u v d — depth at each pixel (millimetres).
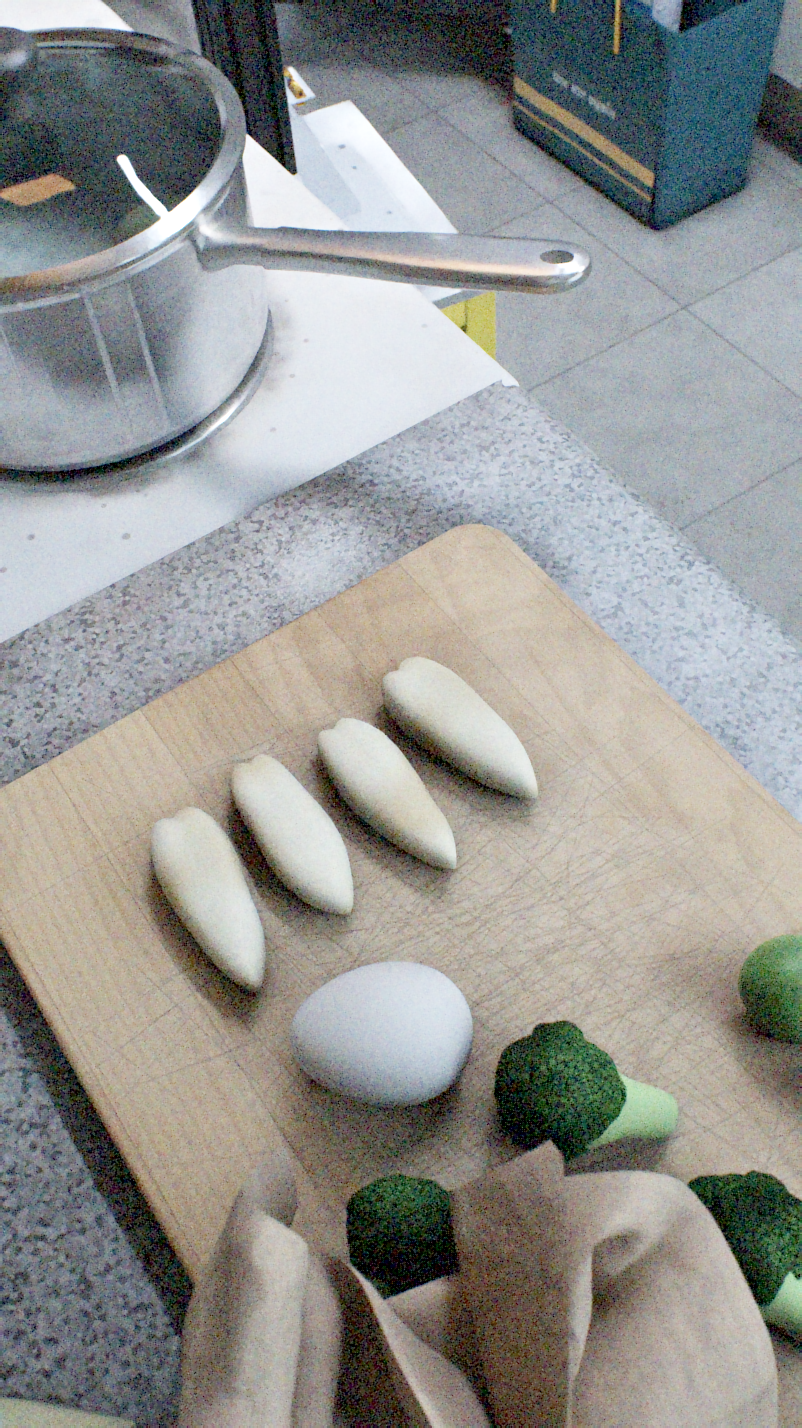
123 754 503
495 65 2419
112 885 472
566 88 2120
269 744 501
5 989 474
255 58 1235
